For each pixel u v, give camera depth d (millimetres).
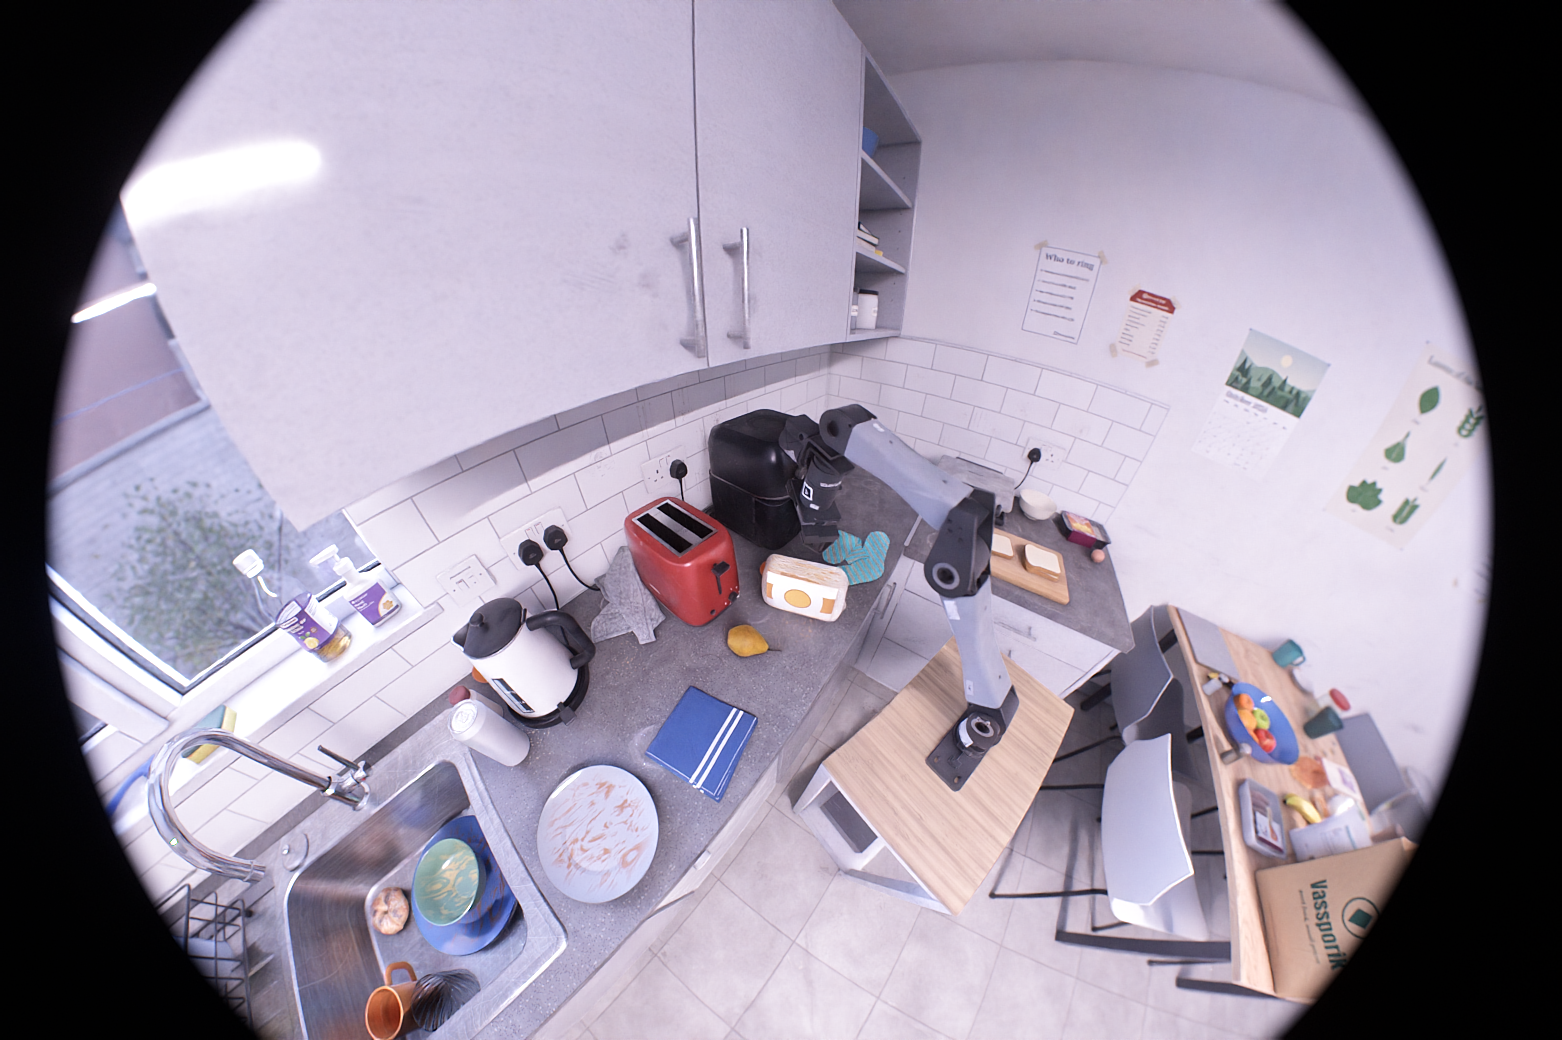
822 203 490
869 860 765
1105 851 446
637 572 743
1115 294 623
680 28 174
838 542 895
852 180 528
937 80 556
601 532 745
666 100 218
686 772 435
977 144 623
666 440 814
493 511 510
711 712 522
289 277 82
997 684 373
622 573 750
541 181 187
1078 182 526
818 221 504
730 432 775
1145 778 441
